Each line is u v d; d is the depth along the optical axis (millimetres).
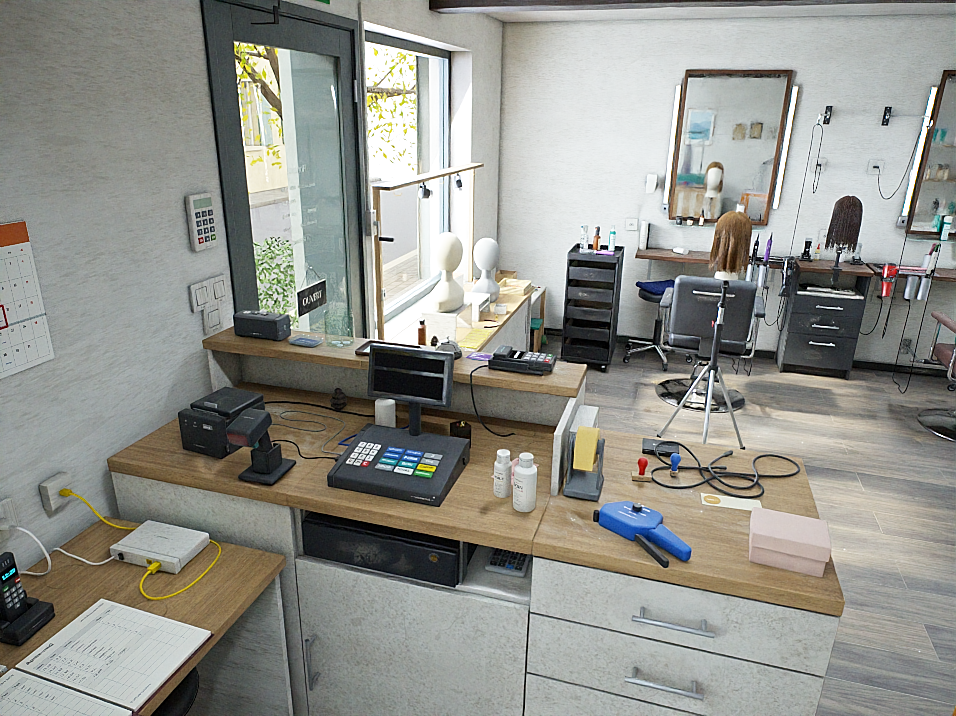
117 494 1868
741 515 1617
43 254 1629
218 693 1937
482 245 4358
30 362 1622
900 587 2760
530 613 1583
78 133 1682
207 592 1570
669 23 4755
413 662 1744
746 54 4680
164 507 1830
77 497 1810
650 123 5002
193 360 2191
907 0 3160
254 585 1595
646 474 1756
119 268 1856
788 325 4894
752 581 1390
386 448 1781
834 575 1412
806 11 4276
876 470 3664
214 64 2105
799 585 1380
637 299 5459
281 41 2449
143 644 1400
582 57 4991
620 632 1530
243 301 2414
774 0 3227
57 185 1643
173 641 1409
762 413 4335
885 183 4689
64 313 1704
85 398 1797
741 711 1499
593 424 1802
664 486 1730
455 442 1794
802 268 4700
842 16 4450
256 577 1622
